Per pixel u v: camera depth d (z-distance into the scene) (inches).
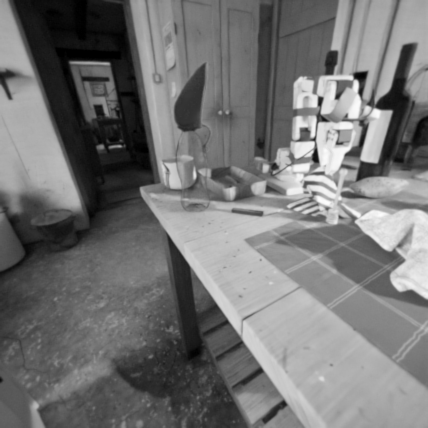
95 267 65.41
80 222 84.30
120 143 239.76
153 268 64.04
